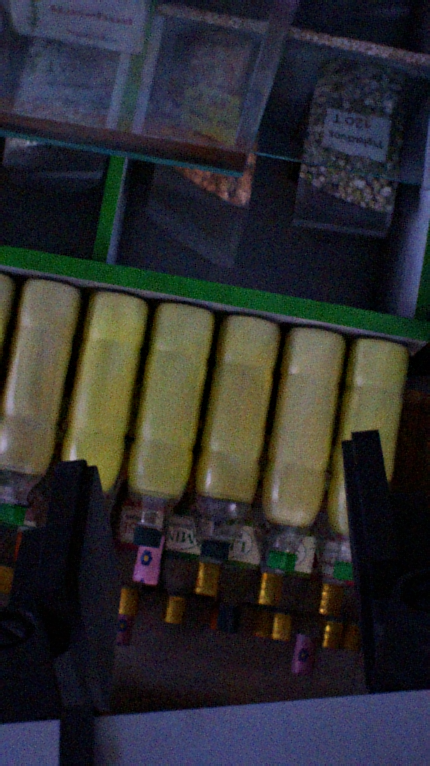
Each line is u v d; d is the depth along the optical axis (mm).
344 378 1694
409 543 220
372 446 232
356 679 1955
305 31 1684
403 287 1741
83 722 175
